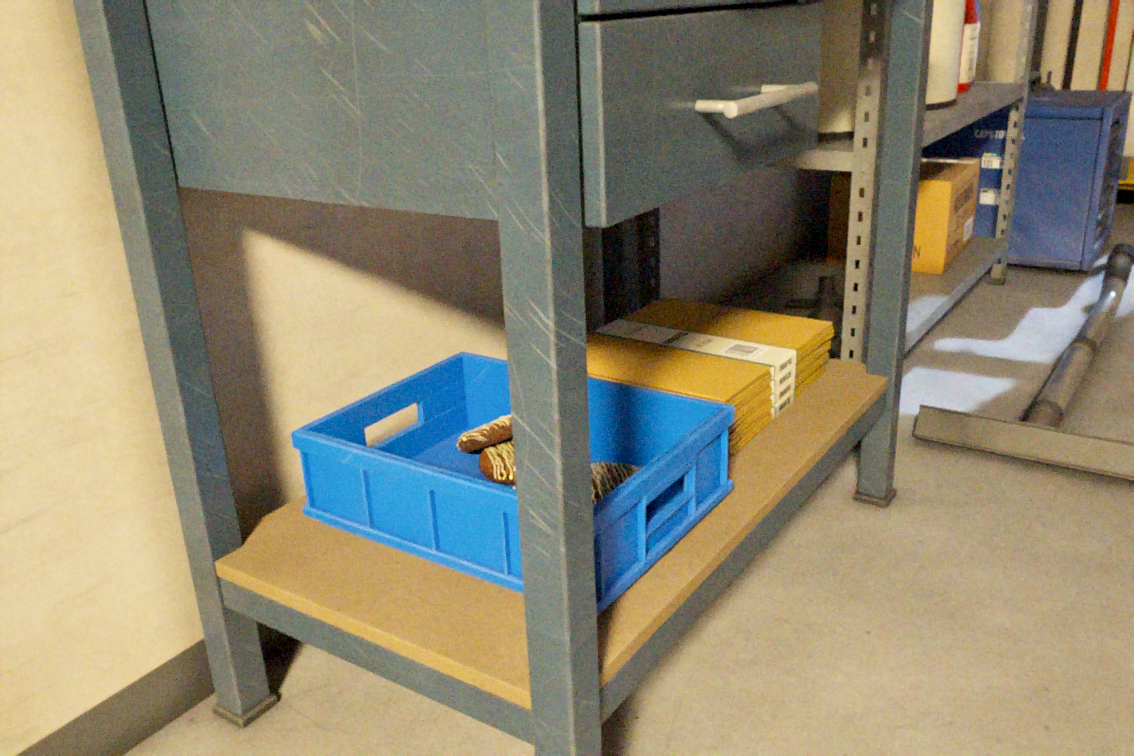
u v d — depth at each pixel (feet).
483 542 3.281
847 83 5.628
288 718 3.833
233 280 3.731
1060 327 7.657
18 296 3.076
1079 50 12.341
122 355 3.404
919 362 7.088
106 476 3.431
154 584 3.669
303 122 2.783
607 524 3.019
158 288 3.185
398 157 2.625
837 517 5.091
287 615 3.400
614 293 5.693
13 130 2.980
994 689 3.817
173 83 3.045
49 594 3.330
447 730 3.732
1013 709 3.709
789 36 3.034
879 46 5.032
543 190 2.207
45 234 3.113
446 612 3.204
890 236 4.700
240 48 2.829
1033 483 5.341
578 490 2.541
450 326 4.830
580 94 2.278
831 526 5.009
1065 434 5.445
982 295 8.503
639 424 3.913
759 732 3.652
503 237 2.312
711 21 2.603
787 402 4.616
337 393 4.277
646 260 6.217
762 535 3.822
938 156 8.536
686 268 6.817
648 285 6.268
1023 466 5.530
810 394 4.770
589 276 5.802
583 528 2.596
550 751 2.820
